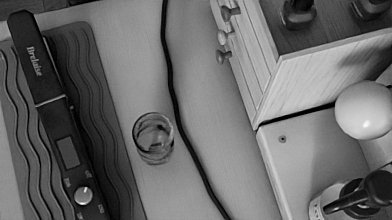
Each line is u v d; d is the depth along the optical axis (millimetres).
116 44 603
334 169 517
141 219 528
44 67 514
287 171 515
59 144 497
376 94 381
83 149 503
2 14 1465
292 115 550
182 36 609
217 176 548
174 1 626
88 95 576
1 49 595
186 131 565
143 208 534
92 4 622
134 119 569
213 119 571
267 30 419
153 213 532
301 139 527
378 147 482
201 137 563
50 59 519
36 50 516
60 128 502
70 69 587
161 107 575
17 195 536
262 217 533
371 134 385
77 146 500
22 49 515
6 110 568
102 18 615
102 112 568
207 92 583
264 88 461
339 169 517
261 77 461
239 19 486
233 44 550
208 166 552
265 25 421
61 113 505
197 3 626
